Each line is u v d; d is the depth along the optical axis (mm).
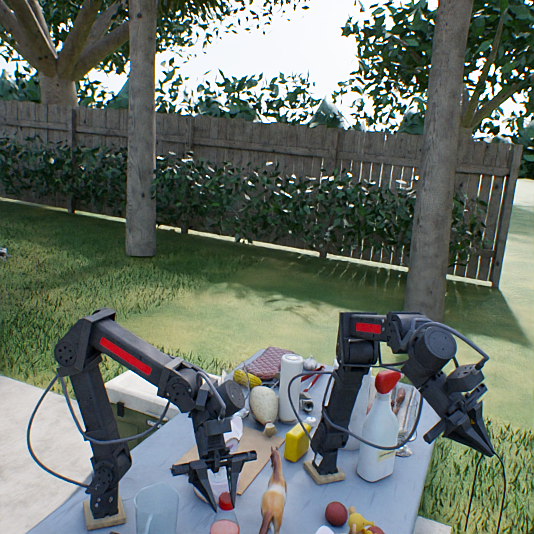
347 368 1270
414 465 1551
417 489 1443
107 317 1165
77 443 2878
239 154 8460
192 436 1593
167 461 1462
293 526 1262
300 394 1822
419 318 1012
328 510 1276
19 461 2684
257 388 1675
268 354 2168
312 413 1793
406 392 2009
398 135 7474
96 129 9404
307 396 1816
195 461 1042
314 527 1265
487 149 7062
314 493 1387
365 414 1602
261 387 1683
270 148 8199
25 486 2508
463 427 937
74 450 2814
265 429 1601
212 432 1010
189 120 8563
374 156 7608
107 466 1180
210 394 1095
